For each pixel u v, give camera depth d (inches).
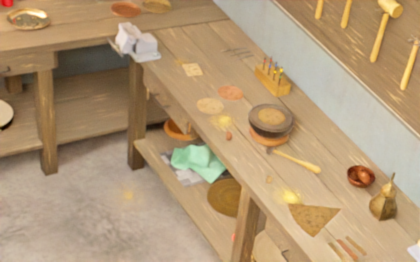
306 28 136.18
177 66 139.56
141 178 162.15
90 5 147.35
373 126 130.58
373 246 117.08
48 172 155.19
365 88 129.25
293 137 132.51
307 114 138.68
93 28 141.80
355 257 114.20
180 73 138.16
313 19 133.74
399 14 114.91
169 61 140.10
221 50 146.86
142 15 149.46
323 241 115.13
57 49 136.49
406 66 118.24
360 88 130.34
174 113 135.51
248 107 135.67
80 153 163.10
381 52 121.94
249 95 138.53
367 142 133.24
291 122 128.75
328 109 139.63
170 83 135.12
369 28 122.54
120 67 177.21
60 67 167.00
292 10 137.97
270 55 149.83
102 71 172.50
